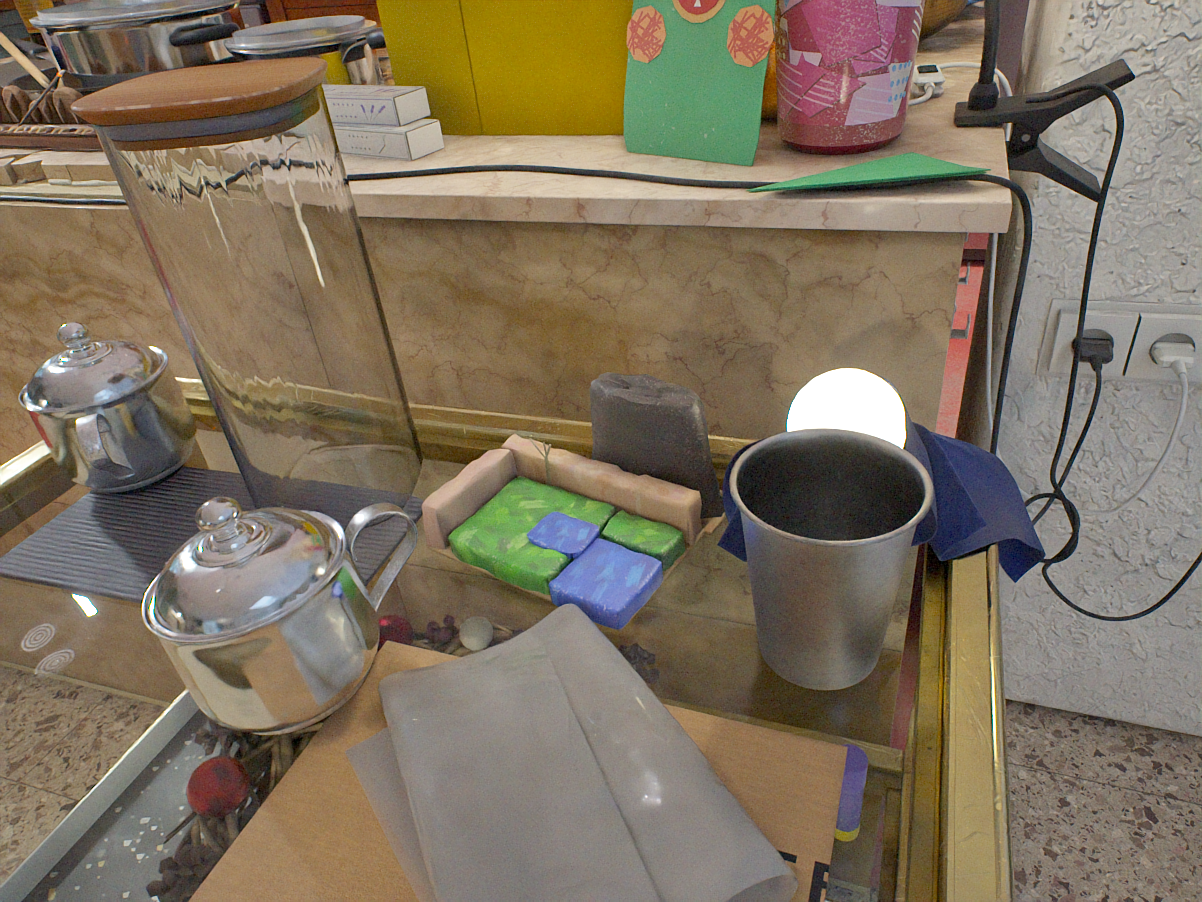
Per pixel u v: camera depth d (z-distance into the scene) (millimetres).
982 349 1074
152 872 660
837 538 418
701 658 858
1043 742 1150
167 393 567
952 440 530
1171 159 772
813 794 348
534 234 646
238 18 1060
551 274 661
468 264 681
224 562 360
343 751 388
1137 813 1057
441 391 769
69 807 1206
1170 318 835
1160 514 967
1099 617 889
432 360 751
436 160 714
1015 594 1094
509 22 708
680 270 623
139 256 798
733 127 616
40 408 533
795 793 349
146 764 745
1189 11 710
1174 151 767
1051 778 1105
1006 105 650
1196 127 752
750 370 651
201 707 381
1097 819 1055
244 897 334
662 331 657
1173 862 1005
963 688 387
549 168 649
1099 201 638
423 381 769
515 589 893
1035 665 1148
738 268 607
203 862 520
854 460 394
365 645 396
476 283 689
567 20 691
